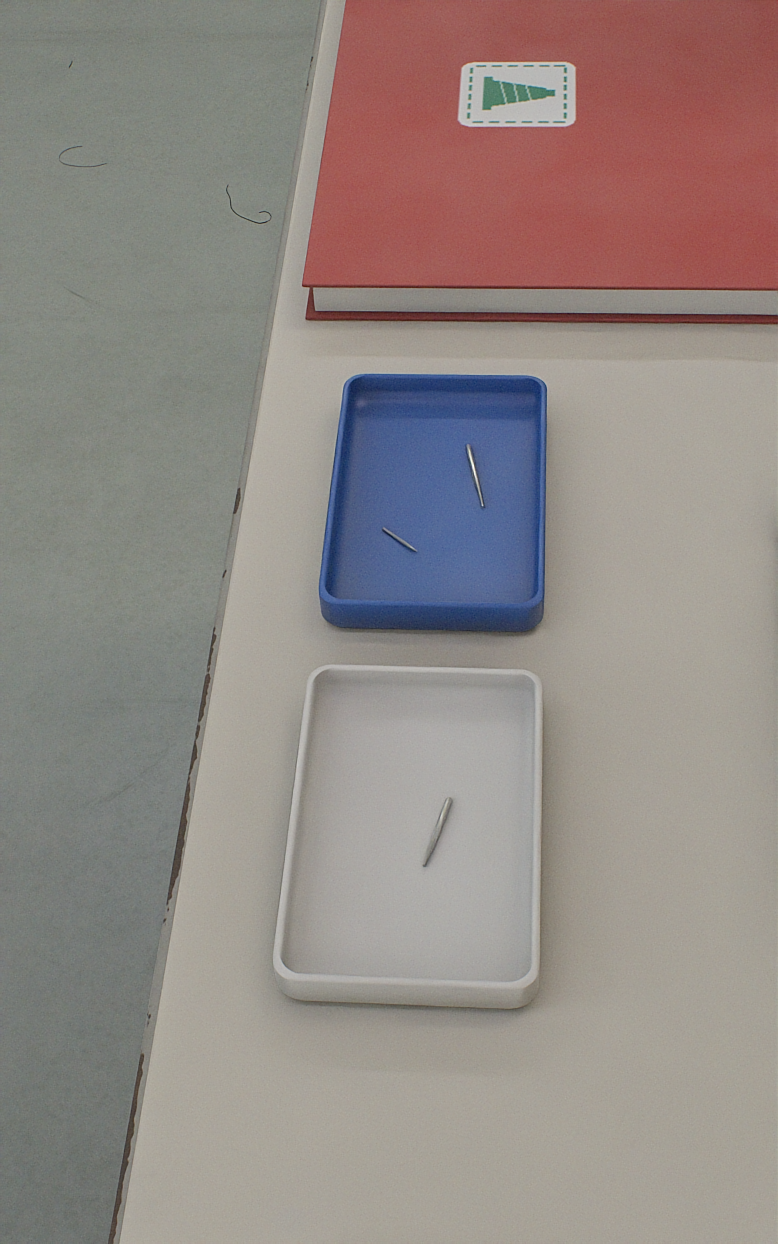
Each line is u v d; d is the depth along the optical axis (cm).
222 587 48.3
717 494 49.4
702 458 50.4
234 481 158.3
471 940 40.1
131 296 175.9
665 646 46.0
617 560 48.0
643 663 45.6
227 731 44.8
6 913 130.1
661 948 40.2
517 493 49.3
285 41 204.8
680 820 42.4
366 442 50.9
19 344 172.0
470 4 63.9
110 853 133.1
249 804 43.4
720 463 50.2
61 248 181.5
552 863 41.8
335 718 44.4
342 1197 36.8
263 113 195.5
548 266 54.0
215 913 41.4
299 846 41.7
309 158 60.7
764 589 47.1
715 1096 37.8
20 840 134.3
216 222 183.1
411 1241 36.1
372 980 38.7
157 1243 36.4
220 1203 36.8
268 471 50.9
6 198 187.6
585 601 47.1
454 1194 36.7
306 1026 39.4
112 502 157.3
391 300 54.6
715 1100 37.8
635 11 63.1
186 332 171.9
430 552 48.0
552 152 57.8
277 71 200.8
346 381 51.5
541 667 45.7
